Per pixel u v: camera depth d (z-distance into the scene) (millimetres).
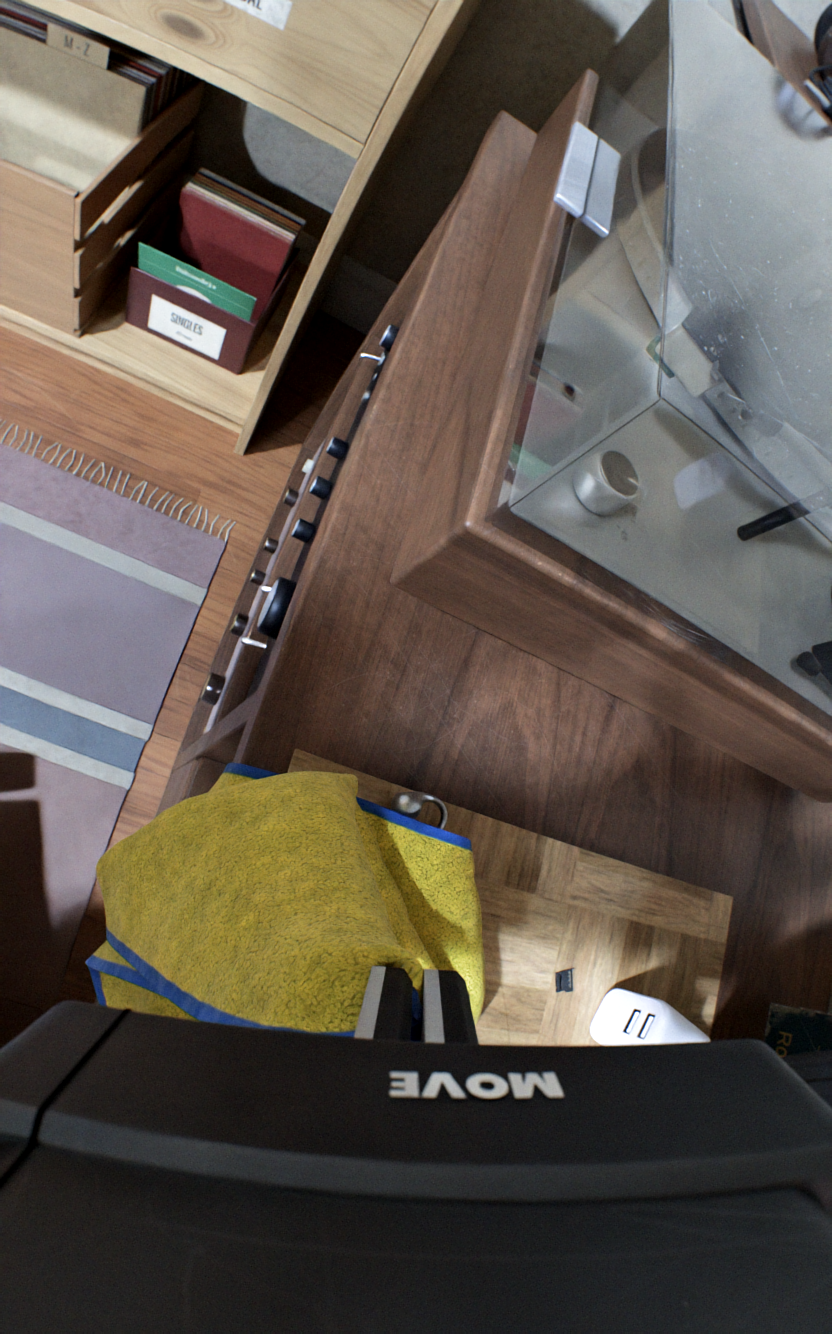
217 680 740
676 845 353
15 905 759
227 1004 147
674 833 354
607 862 324
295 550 598
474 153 810
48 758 815
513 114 739
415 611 304
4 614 821
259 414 917
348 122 477
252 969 147
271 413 1072
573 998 299
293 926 152
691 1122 53
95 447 924
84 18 404
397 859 262
